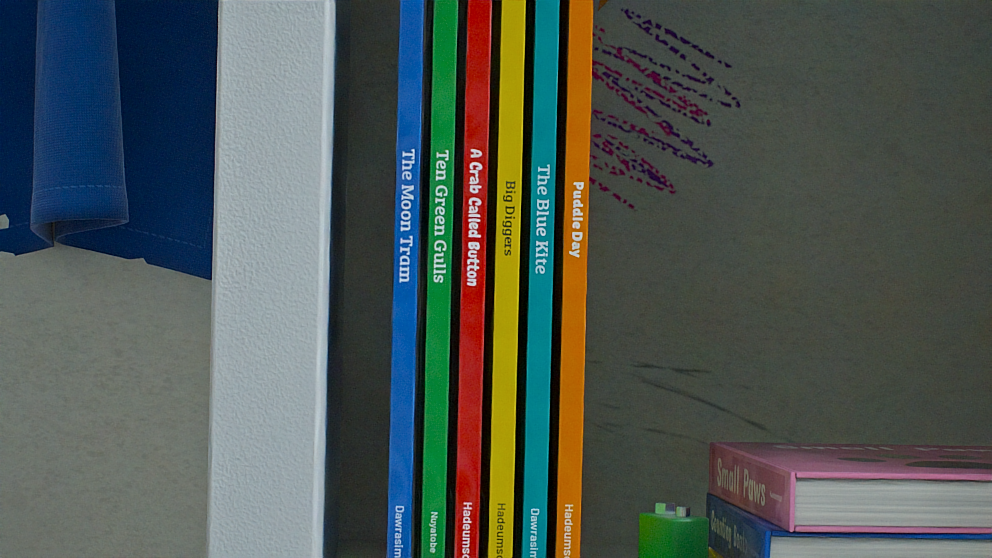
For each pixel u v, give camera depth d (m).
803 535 0.908
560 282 0.920
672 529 0.934
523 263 0.947
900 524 0.911
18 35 1.224
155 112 1.232
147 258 1.236
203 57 1.222
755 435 1.250
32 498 1.235
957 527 0.912
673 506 0.951
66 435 1.235
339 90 1.024
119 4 1.227
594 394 1.246
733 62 1.248
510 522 0.912
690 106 1.246
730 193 1.248
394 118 1.241
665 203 1.247
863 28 1.251
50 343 1.234
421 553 0.911
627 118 1.246
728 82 1.248
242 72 0.844
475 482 0.911
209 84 1.222
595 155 1.245
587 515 1.247
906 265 1.253
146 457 1.237
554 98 0.911
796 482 0.906
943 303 1.254
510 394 0.911
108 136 1.128
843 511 0.909
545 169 0.911
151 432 1.237
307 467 0.846
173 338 1.237
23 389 1.234
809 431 1.251
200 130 1.227
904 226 1.252
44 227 1.184
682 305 1.248
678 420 1.248
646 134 1.245
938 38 1.252
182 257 1.234
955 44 1.253
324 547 0.955
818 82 1.250
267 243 0.845
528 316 0.912
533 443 0.912
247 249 0.845
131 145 1.233
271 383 0.845
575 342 0.912
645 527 0.949
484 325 0.996
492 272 0.930
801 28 1.249
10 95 1.227
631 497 1.248
